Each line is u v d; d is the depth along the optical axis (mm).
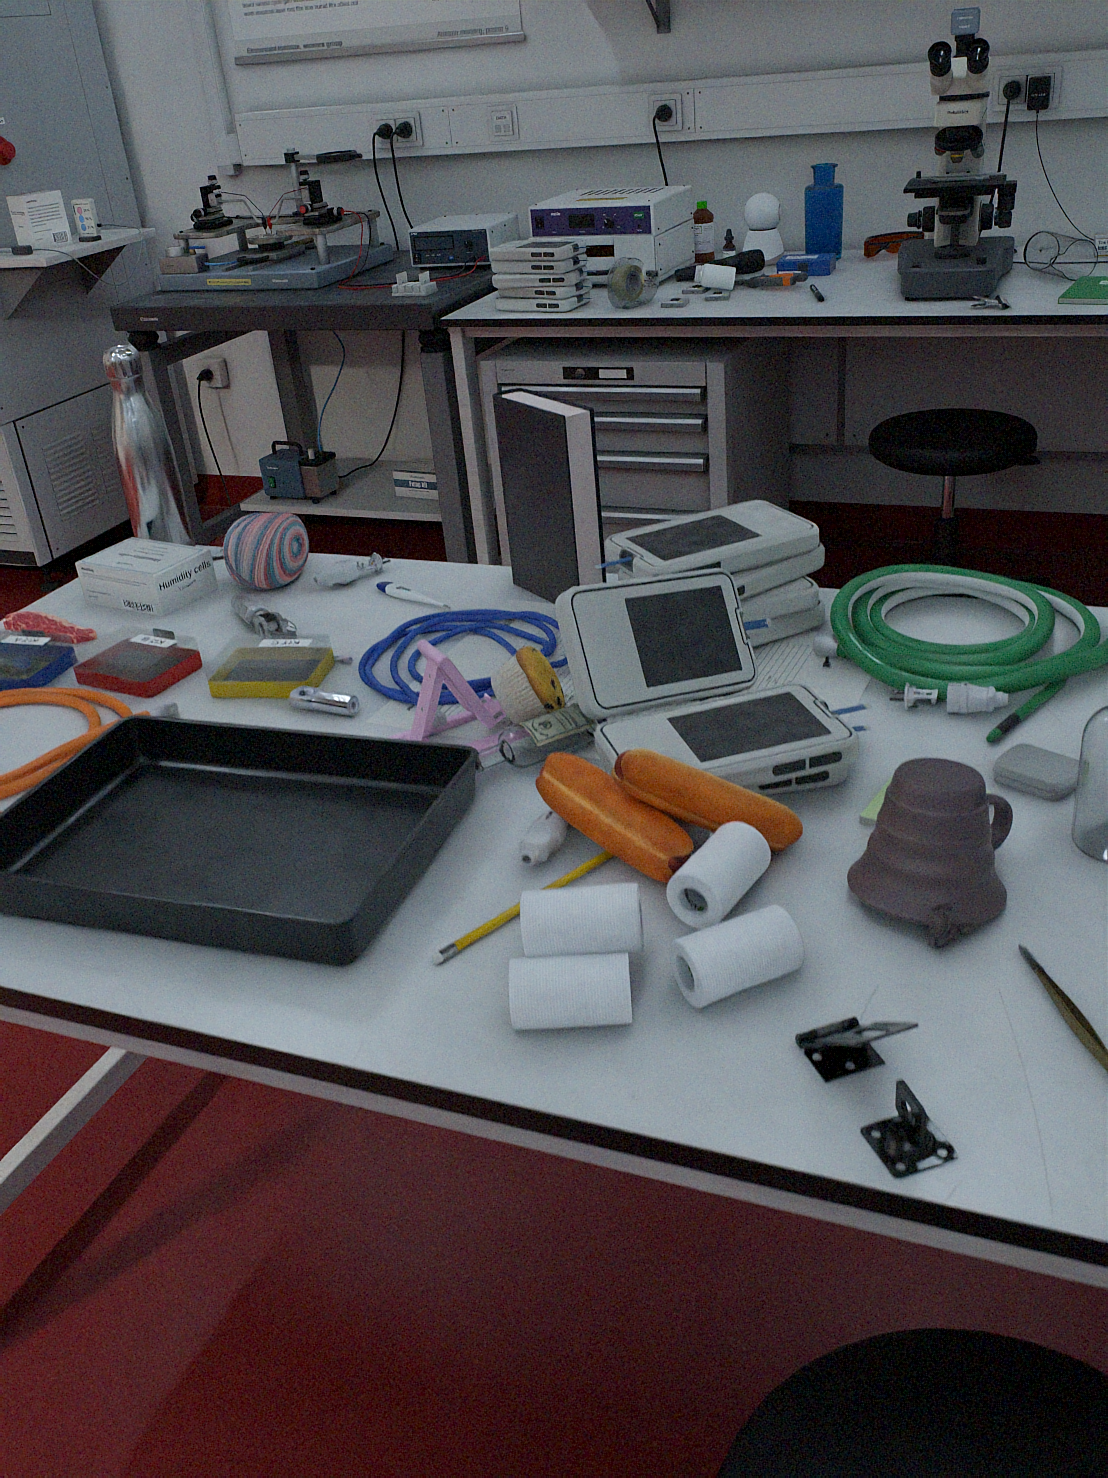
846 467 3495
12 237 3430
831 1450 838
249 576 1522
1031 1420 845
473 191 3518
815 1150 729
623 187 3367
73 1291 1611
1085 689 1167
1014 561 3357
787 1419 861
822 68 3069
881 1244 1571
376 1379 1471
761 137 3189
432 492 3581
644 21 3164
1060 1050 780
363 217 3354
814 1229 1598
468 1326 1520
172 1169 1773
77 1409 1469
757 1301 1517
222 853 1045
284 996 886
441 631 1399
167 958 934
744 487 3011
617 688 1128
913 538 3515
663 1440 1380
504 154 3441
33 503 3597
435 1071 810
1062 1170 702
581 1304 1533
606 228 2992
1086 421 3148
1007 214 2650
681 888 903
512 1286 1563
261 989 895
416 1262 1606
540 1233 1628
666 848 945
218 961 926
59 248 3359
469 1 3289
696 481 2923
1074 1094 749
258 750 1148
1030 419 3193
